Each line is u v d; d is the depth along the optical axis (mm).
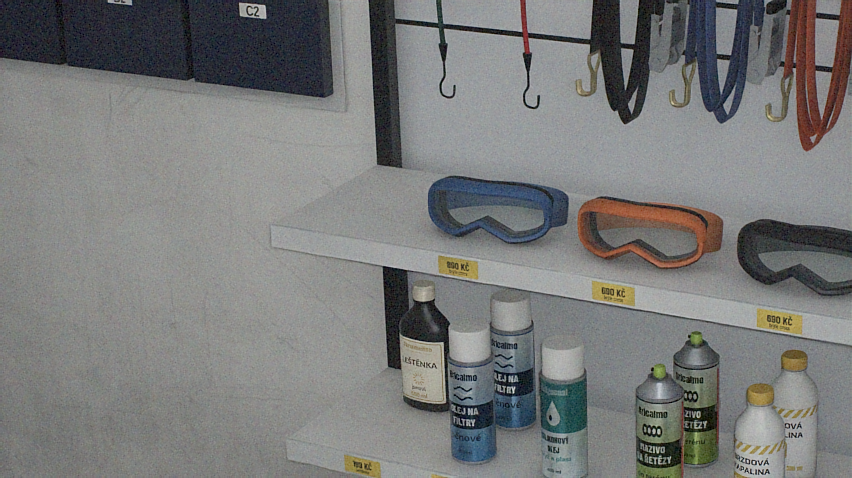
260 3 3436
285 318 3665
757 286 2863
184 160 3665
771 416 2919
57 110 3774
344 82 3440
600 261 2972
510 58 3252
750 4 2976
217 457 3847
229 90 3558
